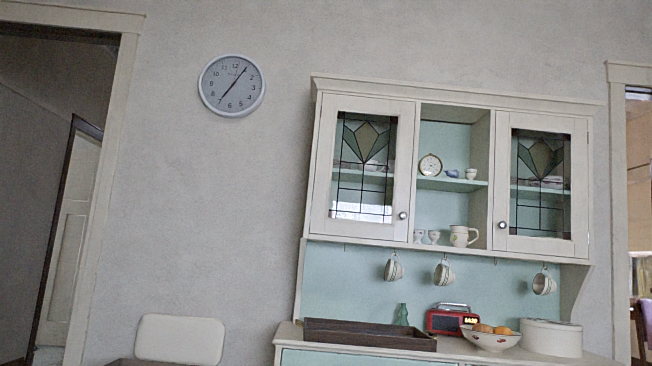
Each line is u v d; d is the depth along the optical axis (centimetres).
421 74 211.3
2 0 206.7
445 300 190.5
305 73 209.2
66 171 388.5
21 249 341.0
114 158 197.5
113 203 196.0
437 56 213.1
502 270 193.5
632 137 493.6
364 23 214.5
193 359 177.3
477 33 215.8
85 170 489.8
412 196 175.0
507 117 181.8
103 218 193.0
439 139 203.0
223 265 193.4
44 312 462.3
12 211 326.7
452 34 215.3
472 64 213.1
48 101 356.8
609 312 196.2
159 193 197.5
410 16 216.0
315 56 210.8
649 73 213.6
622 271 197.6
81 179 487.9
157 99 204.5
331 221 172.0
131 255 192.6
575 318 183.2
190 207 197.0
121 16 208.4
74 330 185.1
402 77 210.7
